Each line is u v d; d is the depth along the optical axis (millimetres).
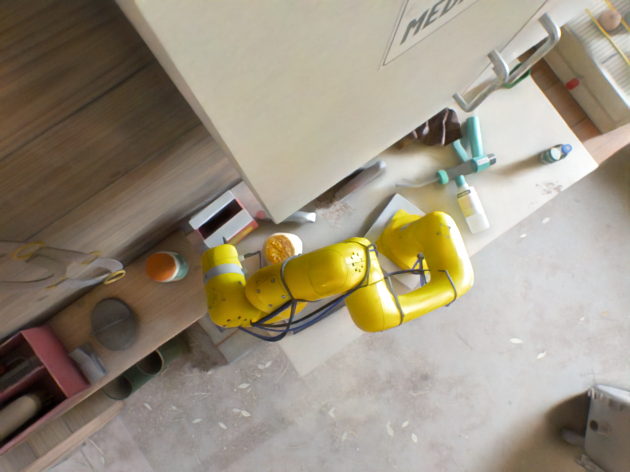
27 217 546
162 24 103
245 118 185
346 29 169
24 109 378
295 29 145
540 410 1856
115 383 1557
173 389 1857
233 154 217
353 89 246
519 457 1843
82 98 410
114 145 520
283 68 165
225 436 1845
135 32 377
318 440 1845
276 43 145
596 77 1032
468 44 328
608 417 1583
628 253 1901
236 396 1856
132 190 667
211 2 107
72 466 1835
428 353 1870
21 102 369
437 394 1859
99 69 390
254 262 995
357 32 179
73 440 1453
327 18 152
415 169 1011
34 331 960
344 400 1855
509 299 1887
